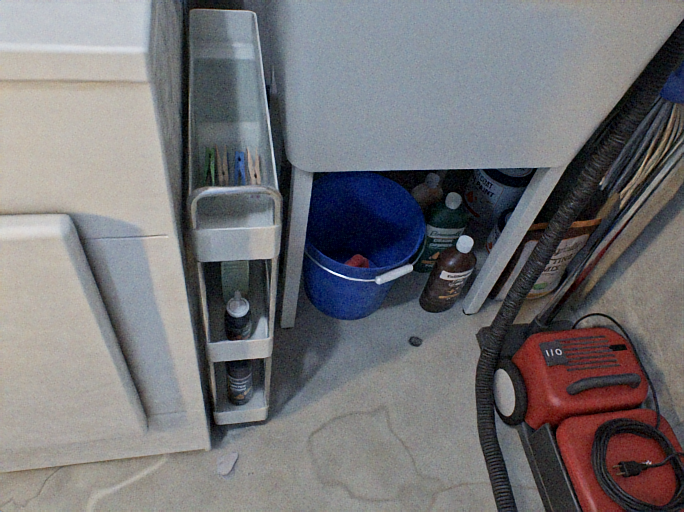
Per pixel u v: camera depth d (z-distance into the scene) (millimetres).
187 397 897
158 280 636
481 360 1243
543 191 1057
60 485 1059
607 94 854
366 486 1133
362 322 1364
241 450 1143
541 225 1278
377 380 1277
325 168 897
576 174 1428
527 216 1113
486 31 722
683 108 1024
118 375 739
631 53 792
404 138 866
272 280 743
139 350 754
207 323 803
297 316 1350
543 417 1130
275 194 613
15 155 467
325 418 1207
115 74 418
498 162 952
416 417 1236
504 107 843
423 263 1443
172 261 613
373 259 1467
